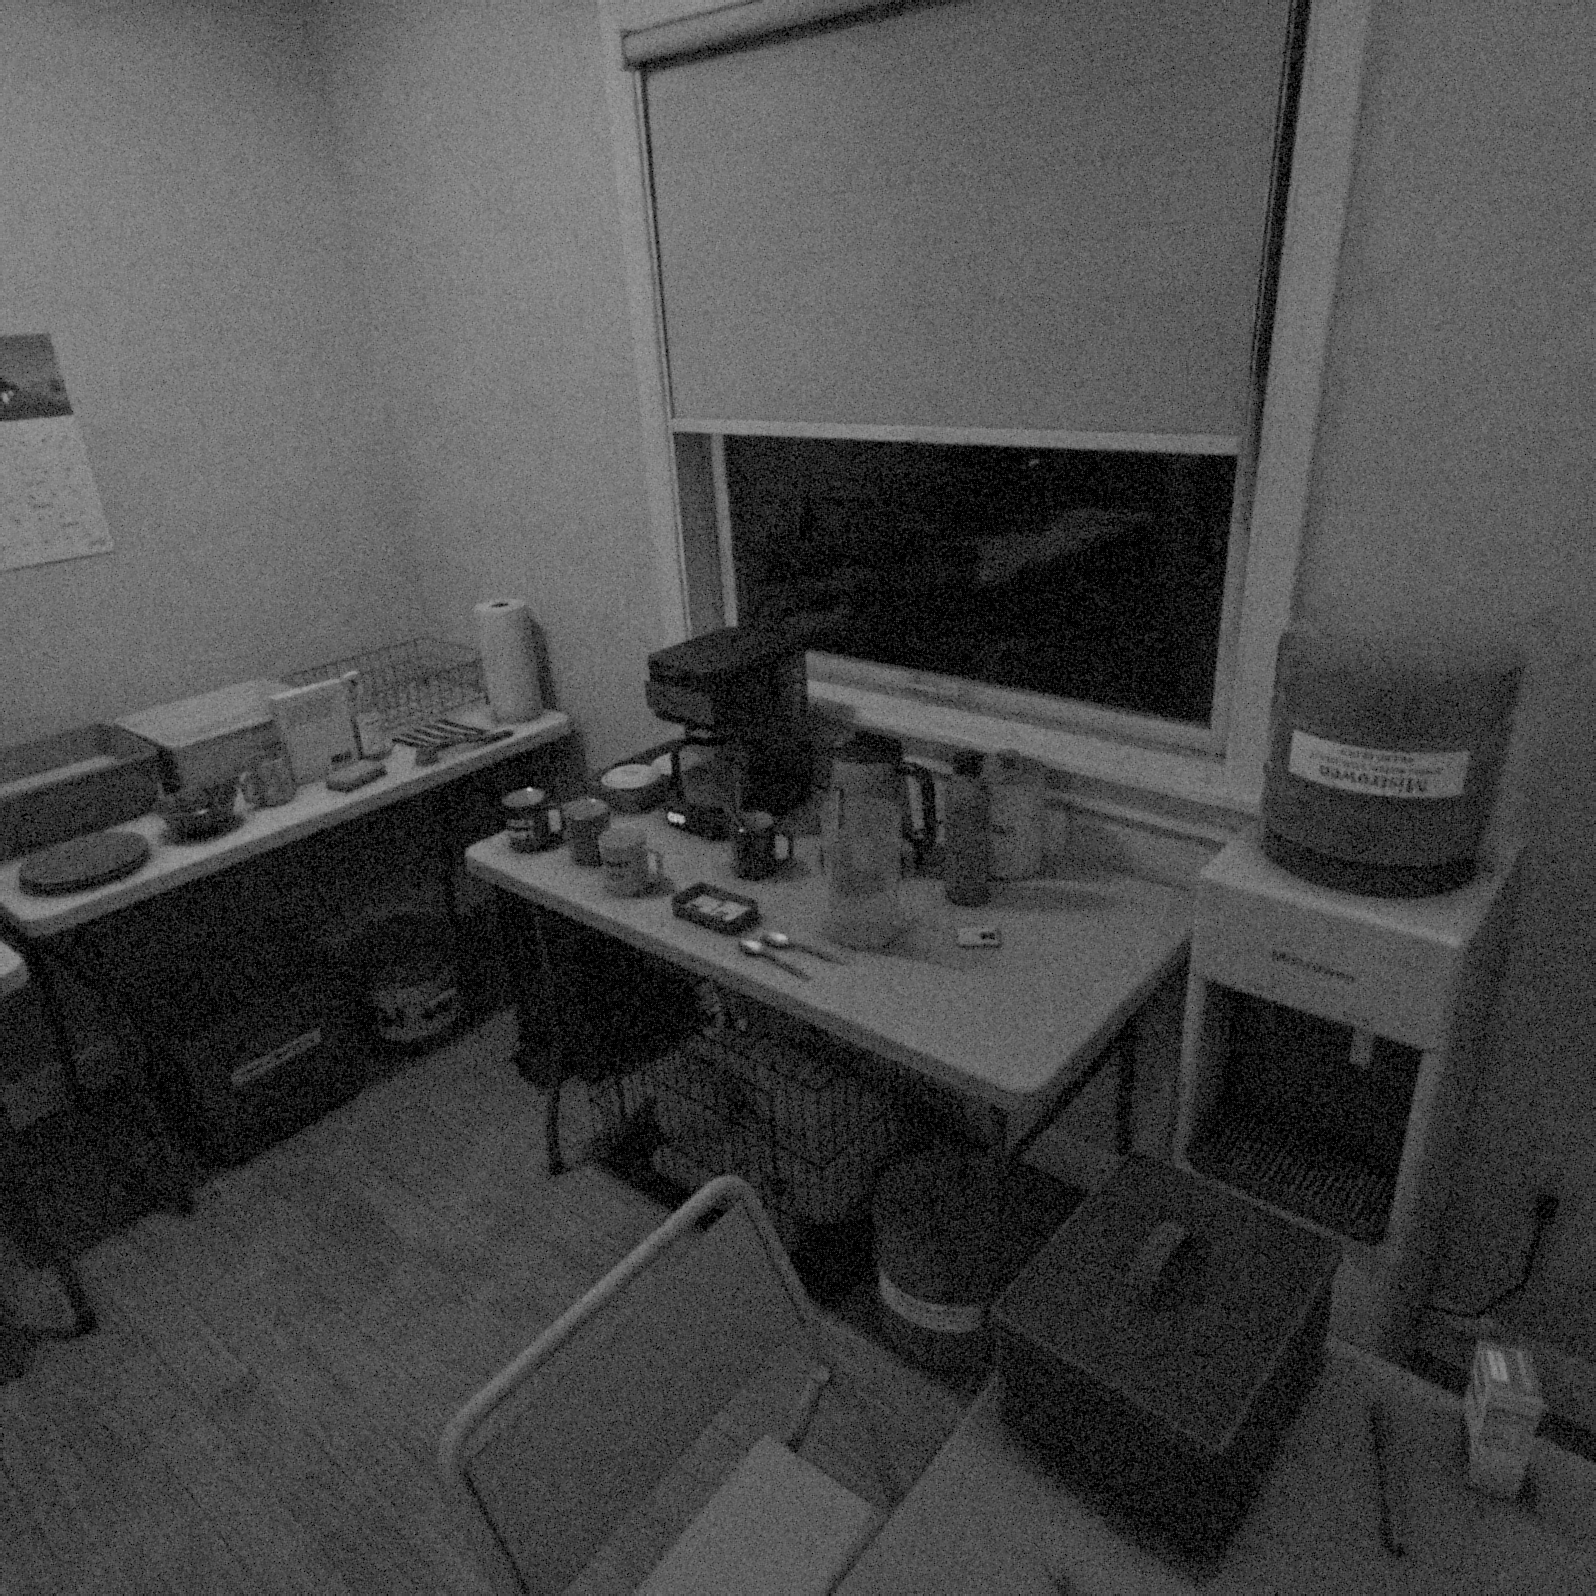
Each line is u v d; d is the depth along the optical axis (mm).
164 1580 1692
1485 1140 1748
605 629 2684
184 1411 1947
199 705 2694
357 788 2470
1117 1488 954
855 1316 2044
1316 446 1567
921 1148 2196
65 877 2107
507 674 2757
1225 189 1524
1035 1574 928
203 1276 2216
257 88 2566
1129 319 1657
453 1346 2033
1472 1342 1863
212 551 2704
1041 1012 1591
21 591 2430
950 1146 1927
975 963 1713
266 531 2789
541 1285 2147
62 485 2441
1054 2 1586
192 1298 2168
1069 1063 1497
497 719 2815
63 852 2202
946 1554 946
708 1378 1181
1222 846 1859
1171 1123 2115
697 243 2113
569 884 2015
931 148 1766
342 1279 2188
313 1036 2542
